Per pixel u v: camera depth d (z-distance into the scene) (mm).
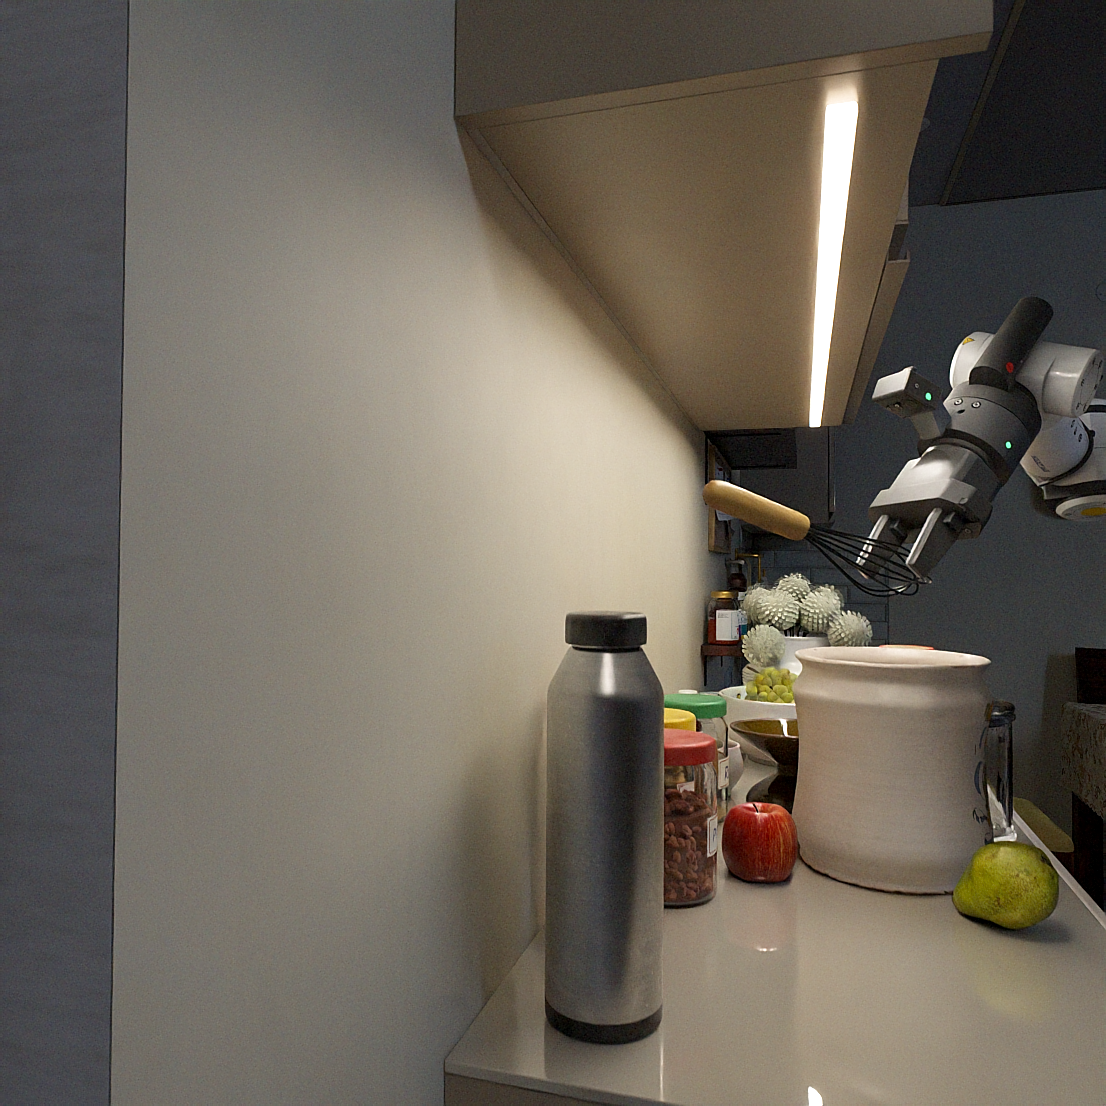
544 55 529
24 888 289
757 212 689
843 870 838
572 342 829
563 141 576
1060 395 792
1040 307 793
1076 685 3337
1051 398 800
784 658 1549
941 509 751
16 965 289
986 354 787
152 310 294
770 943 702
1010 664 3405
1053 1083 513
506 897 647
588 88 520
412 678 490
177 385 306
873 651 987
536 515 718
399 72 473
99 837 280
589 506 897
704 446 1945
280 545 366
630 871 554
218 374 327
